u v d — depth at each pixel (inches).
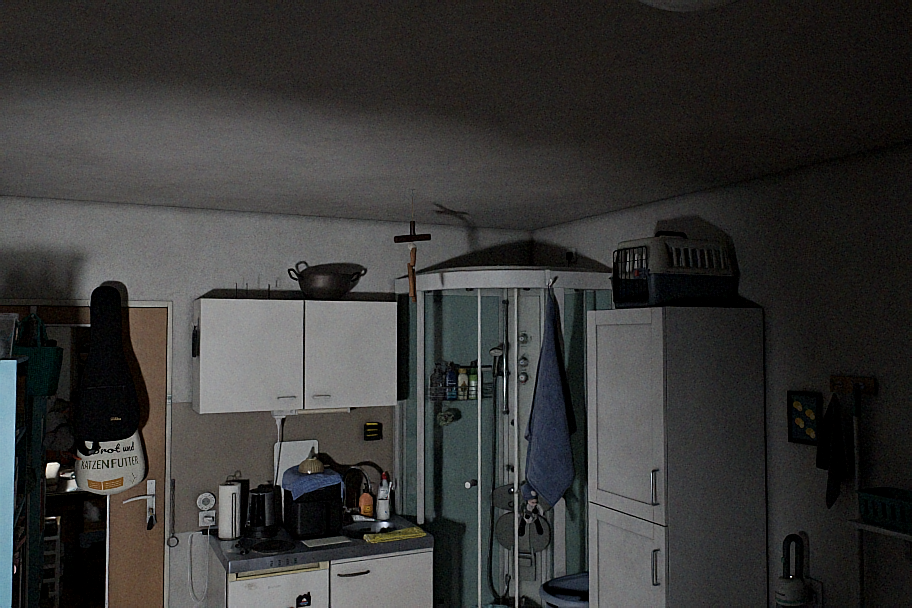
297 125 95.31
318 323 155.92
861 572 107.01
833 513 113.41
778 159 114.02
